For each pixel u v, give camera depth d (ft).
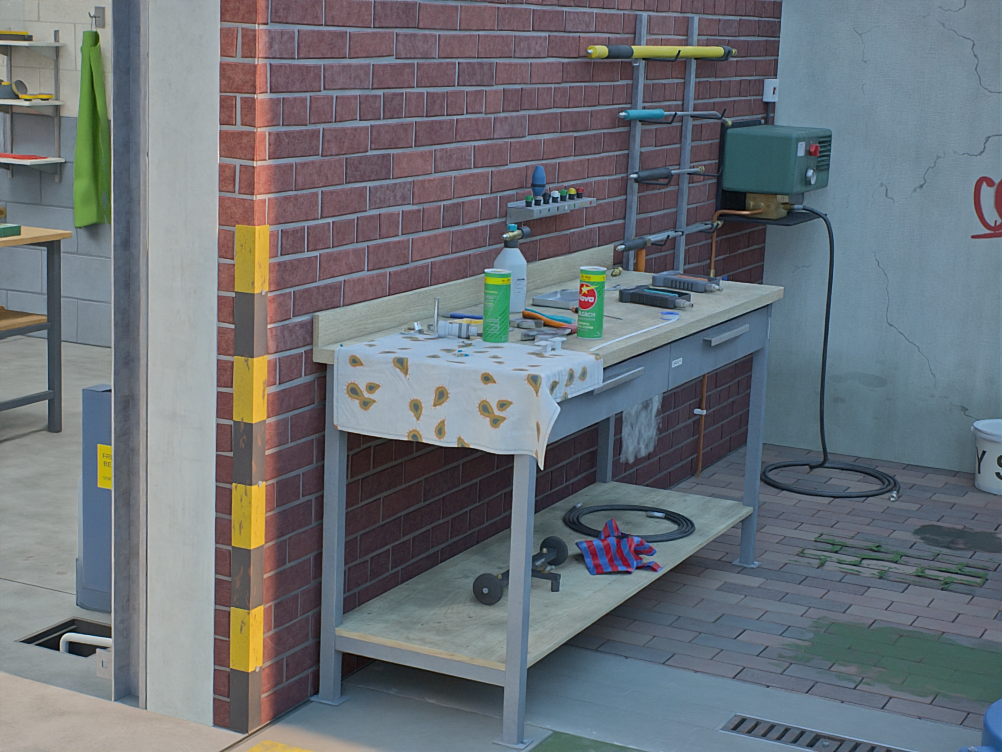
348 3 14.099
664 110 20.364
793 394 24.412
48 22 29.026
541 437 13.338
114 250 13.954
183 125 13.456
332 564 14.575
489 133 16.539
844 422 24.156
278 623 14.291
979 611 17.869
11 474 21.482
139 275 14.118
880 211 23.493
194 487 13.942
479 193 16.515
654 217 20.504
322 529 14.725
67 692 14.812
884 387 23.837
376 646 14.530
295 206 13.775
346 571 15.195
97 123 28.835
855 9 23.228
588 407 14.544
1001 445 22.295
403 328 15.230
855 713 15.061
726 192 22.387
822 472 23.209
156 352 13.900
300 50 13.570
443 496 16.632
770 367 24.497
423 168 15.502
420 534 16.296
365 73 14.452
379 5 14.513
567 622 15.036
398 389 13.922
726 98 22.206
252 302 13.414
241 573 13.854
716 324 17.206
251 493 13.693
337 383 14.171
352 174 14.463
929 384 23.564
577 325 15.148
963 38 22.684
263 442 13.747
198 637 14.155
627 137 19.498
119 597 14.557
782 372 24.433
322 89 13.935
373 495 15.421
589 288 14.989
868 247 23.638
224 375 13.652
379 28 14.588
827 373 24.154
